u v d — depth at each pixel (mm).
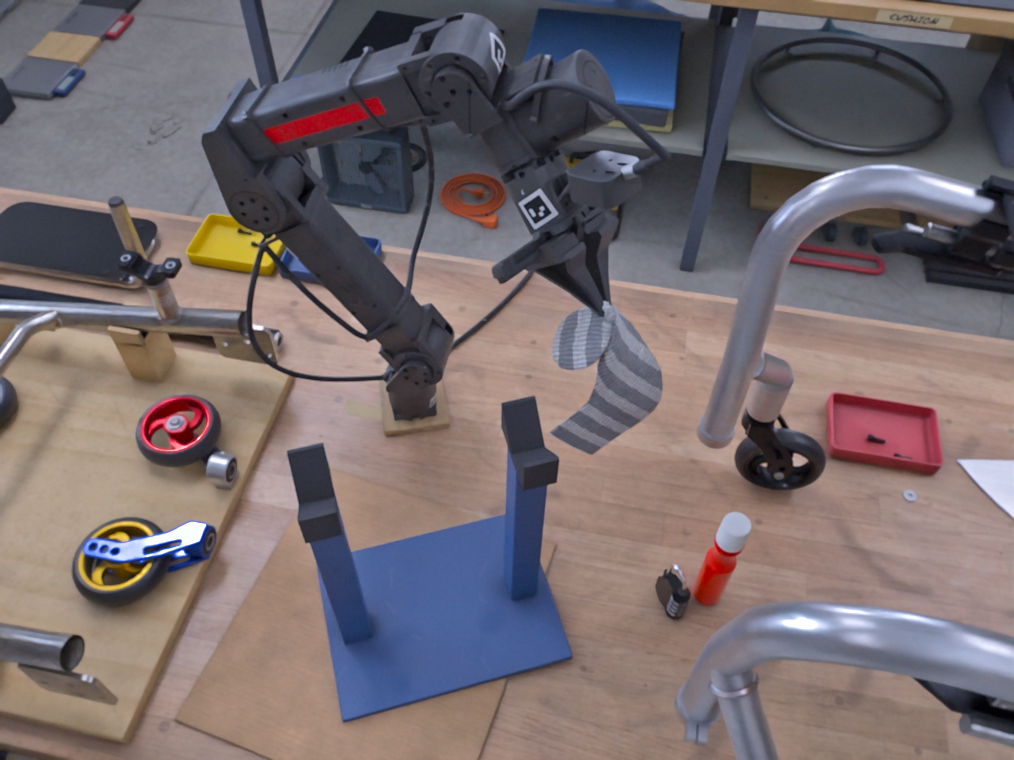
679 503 1024
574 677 896
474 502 1023
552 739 857
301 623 925
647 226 2660
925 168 2180
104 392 1097
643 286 1246
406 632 911
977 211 656
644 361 850
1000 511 1021
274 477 1042
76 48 3200
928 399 1123
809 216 678
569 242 755
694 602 948
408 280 957
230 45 3268
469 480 1042
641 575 967
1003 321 2428
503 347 1172
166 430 1014
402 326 955
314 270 908
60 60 3155
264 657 901
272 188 819
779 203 2704
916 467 1045
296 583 953
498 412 1105
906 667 435
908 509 1022
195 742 853
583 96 639
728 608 944
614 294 1235
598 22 2427
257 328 1035
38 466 1028
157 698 879
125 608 919
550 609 928
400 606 929
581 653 911
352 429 1086
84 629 904
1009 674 425
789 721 870
